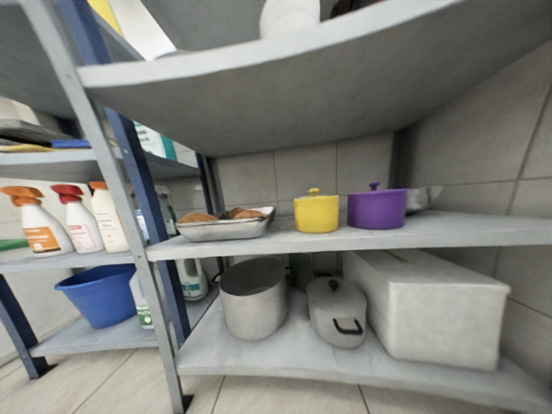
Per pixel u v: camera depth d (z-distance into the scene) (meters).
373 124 0.503
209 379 0.489
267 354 0.399
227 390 0.458
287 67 0.249
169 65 0.250
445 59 0.288
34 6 0.252
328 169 0.644
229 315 0.443
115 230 0.493
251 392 0.447
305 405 0.413
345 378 0.353
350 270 0.557
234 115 0.362
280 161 0.657
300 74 0.265
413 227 0.315
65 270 0.790
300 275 0.619
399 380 0.338
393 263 0.414
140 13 0.601
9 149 0.441
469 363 0.352
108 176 0.298
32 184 0.800
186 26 0.486
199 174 0.664
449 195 0.467
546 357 0.349
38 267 0.495
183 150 0.689
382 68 0.280
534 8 0.241
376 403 0.411
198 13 0.459
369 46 0.236
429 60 0.283
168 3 0.440
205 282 0.722
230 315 0.439
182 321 0.501
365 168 0.630
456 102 0.447
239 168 0.681
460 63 0.305
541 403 0.315
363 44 0.232
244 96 0.303
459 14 0.222
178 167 0.537
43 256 0.549
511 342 0.388
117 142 0.384
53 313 0.762
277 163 0.660
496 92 0.377
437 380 0.336
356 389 0.436
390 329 0.361
